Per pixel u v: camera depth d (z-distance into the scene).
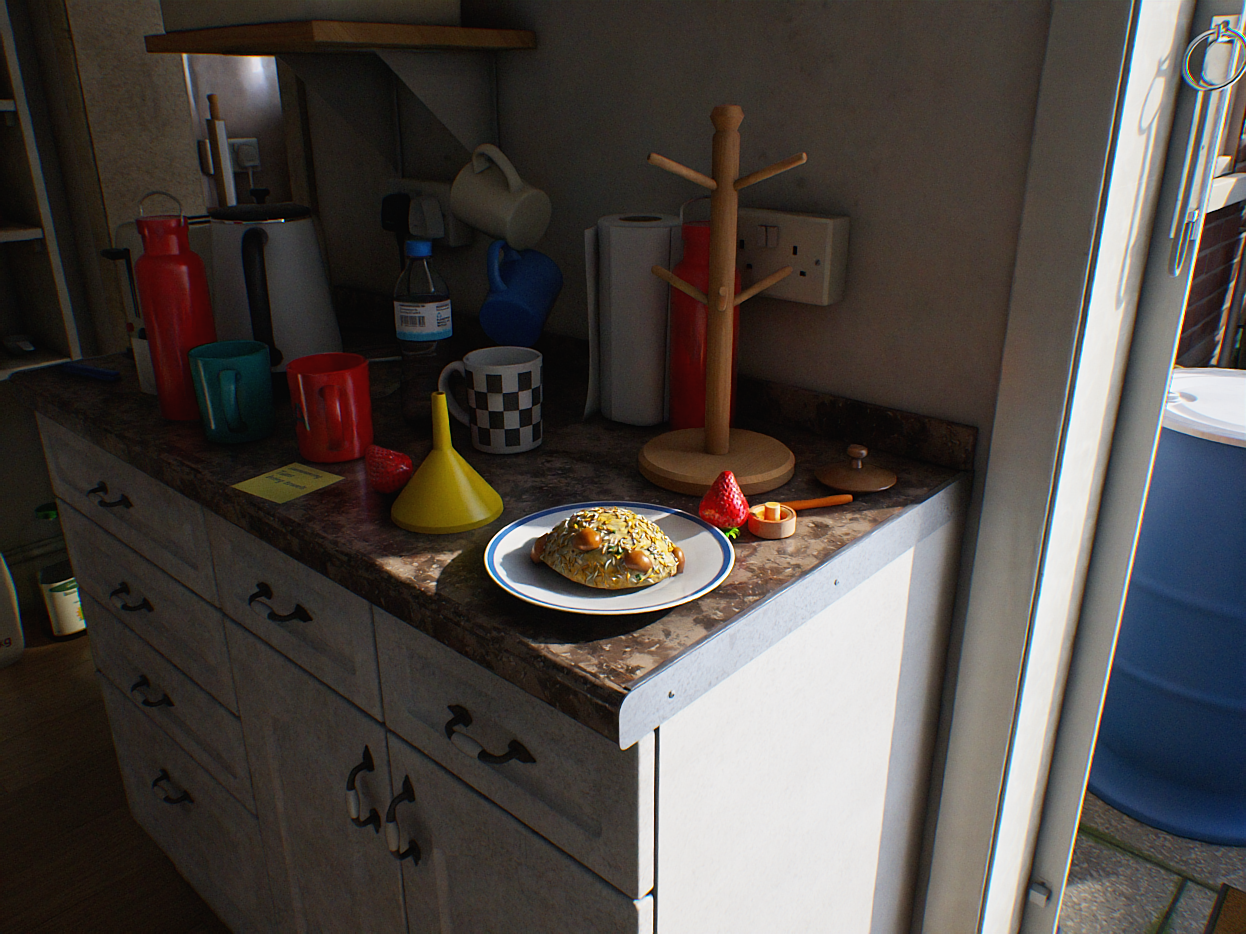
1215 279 2.883
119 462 1.161
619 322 1.048
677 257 1.036
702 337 0.992
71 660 2.310
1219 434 1.518
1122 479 1.015
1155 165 0.886
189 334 1.078
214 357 1.067
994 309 0.901
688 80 1.060
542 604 0.674
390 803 0.866
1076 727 1.126
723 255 0.875
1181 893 1.625
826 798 0.884
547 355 1.318
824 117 0.963
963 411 0.949
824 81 0.953
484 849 0.812
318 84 1.320
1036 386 0.877
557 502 0.889
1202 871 1.668
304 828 1.081
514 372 0.971
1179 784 1.737
